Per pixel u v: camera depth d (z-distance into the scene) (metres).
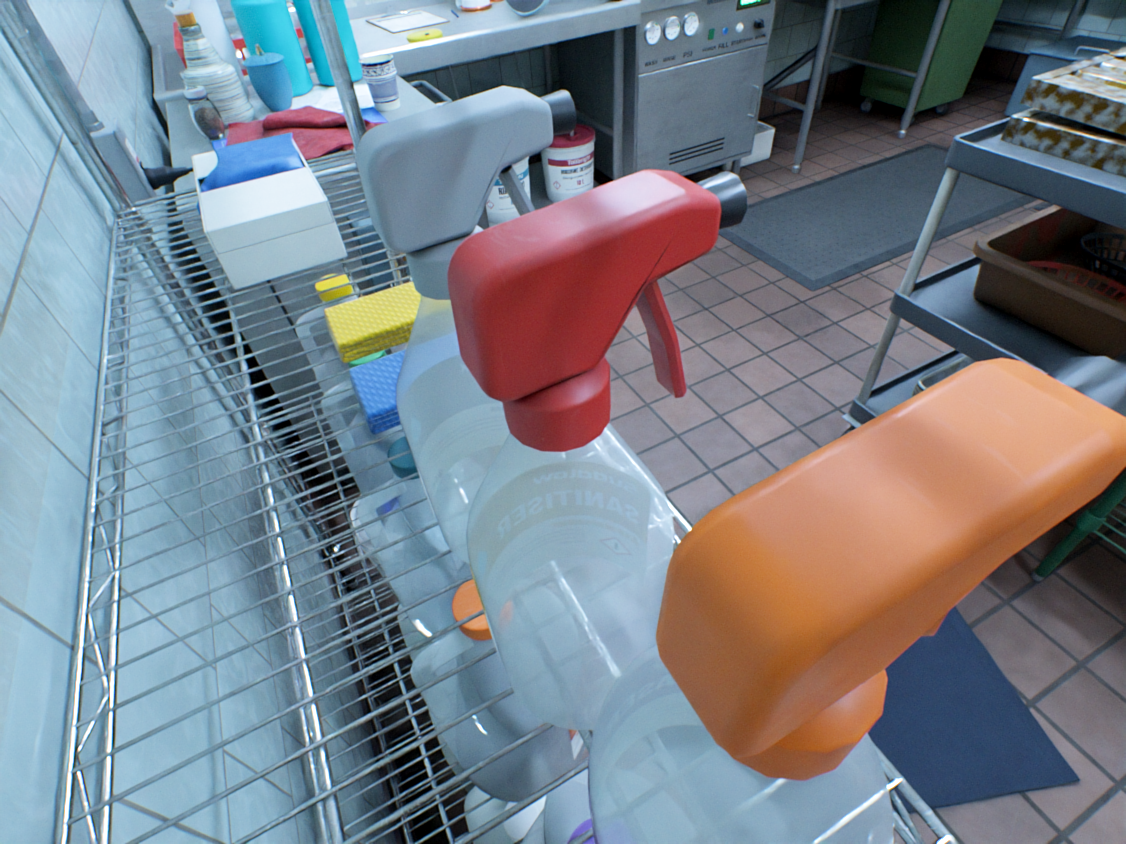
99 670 0.353
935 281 1.370
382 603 1.447
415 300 0.537
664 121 2.470
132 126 1.257
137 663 0.430
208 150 1.259
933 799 1.076
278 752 0.625
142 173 0.914
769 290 2.284
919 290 1.352
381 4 2.348
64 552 0.398
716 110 2.557
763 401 1.851
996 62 3.762
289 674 0.771
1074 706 1.175
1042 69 3.048
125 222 0.795
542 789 0.272
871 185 2.828
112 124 0.883
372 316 0.523
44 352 0.483
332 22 0.774
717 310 2.215
